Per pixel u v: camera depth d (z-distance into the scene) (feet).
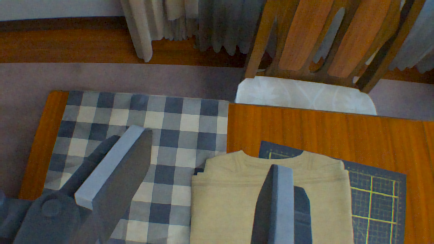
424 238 1.405
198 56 4.867
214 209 1.437
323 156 1.597
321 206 1.453
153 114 1.688
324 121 1.713
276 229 0.222
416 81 4.870
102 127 1.641
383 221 1.445
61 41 4.945
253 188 1.495
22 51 4.837
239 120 1.696
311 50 2.498
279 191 0.260
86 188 0.222
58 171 1.515
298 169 1.564
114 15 4.853
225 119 1.690
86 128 1.635
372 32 2.214
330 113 1.739
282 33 2.361
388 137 1.681
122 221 1.420
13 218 0.194
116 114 1.680
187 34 4.905
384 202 1.492
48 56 4.793
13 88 4.446
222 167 1.543
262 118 1.707
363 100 2.778
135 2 3.266
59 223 0.186
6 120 4.185
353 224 1.439
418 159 1.621
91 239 0.229
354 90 2.841
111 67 4.672
